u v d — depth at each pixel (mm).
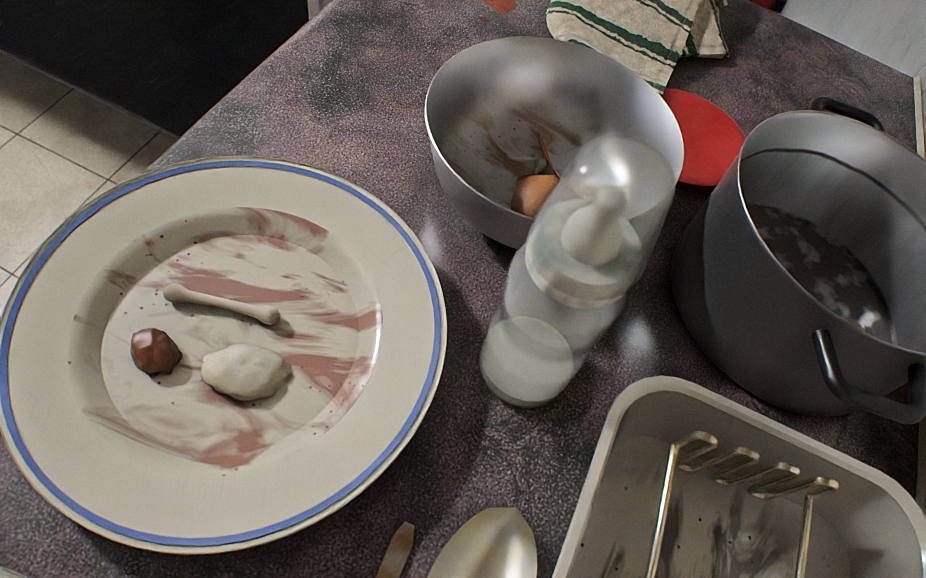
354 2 565
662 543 341
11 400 309
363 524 327
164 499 300
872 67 656
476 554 324
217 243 399
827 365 314
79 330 343
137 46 1430
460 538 320
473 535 325
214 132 456
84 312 350
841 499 347
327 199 413
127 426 328
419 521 332
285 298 385
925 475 390
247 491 309
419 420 338
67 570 292
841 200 465
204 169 408
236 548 290
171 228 389
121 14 1485
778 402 395
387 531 327
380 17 558
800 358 355
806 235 489
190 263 388
